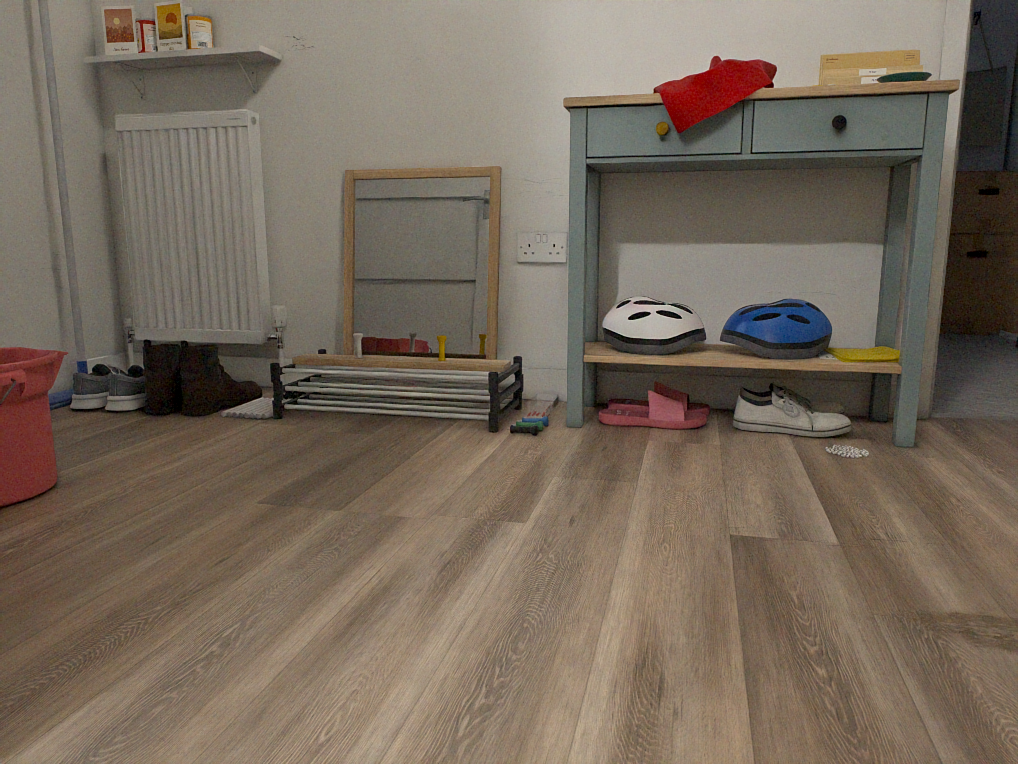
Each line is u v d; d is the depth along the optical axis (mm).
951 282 3731
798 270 2000
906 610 960
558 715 749
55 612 957
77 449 1705
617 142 1745
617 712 753
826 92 1615
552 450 1692
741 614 950
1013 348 3269
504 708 760
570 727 730
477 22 2084
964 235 3680
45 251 2228
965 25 1800
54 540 1187
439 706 763
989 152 4022
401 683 803
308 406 1999
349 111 2217
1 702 771
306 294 2356
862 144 1625
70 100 2293
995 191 3966
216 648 872
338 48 2191
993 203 3635
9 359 1498
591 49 2025
